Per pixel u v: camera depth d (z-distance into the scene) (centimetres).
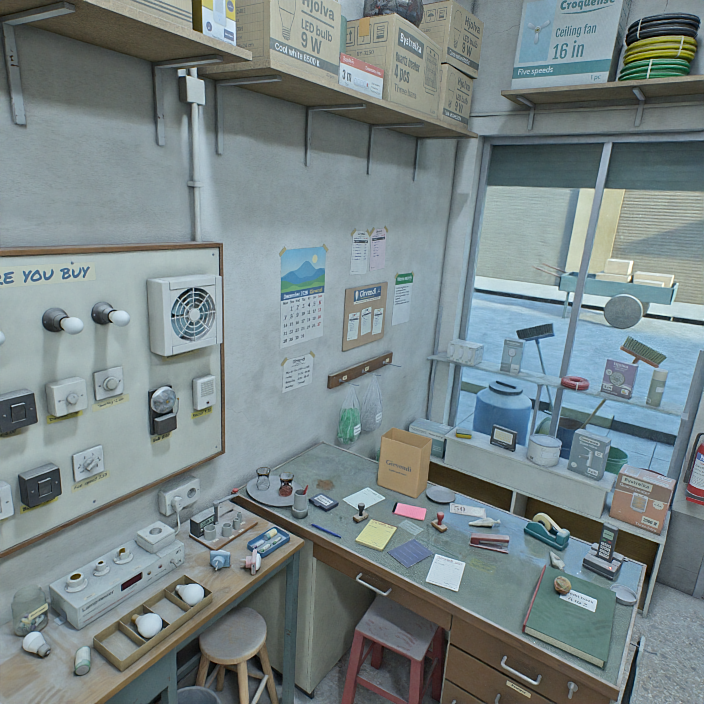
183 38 125.0
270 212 202.2
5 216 128.9
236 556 180.0
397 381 323.8
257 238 199.4
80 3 106.5
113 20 115.6
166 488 187.5
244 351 206.5
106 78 141.7
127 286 153.0
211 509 205.4
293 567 190.5
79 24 120.6
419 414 362.9
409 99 213.5
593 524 317.9
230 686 226.7
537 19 262.2
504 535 188.3
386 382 312.0
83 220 144.3
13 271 127.7
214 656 186.6
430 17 234.0
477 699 165.7
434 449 337.8
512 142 313.1
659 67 234.8
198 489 195.7
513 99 282.0
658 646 262.9
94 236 147.7
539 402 307.0
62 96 133.8
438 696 224.7
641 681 242.9
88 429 152.6
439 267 338.7
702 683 244.6
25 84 126.8
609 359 286.2
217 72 158.6
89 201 144.5
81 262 140.5
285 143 201.1
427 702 225.0
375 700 224.3
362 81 189.2
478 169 324.2
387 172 264.1
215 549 181.1
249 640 193.8
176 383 175.2
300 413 246.5
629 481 274.8
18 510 141.3
